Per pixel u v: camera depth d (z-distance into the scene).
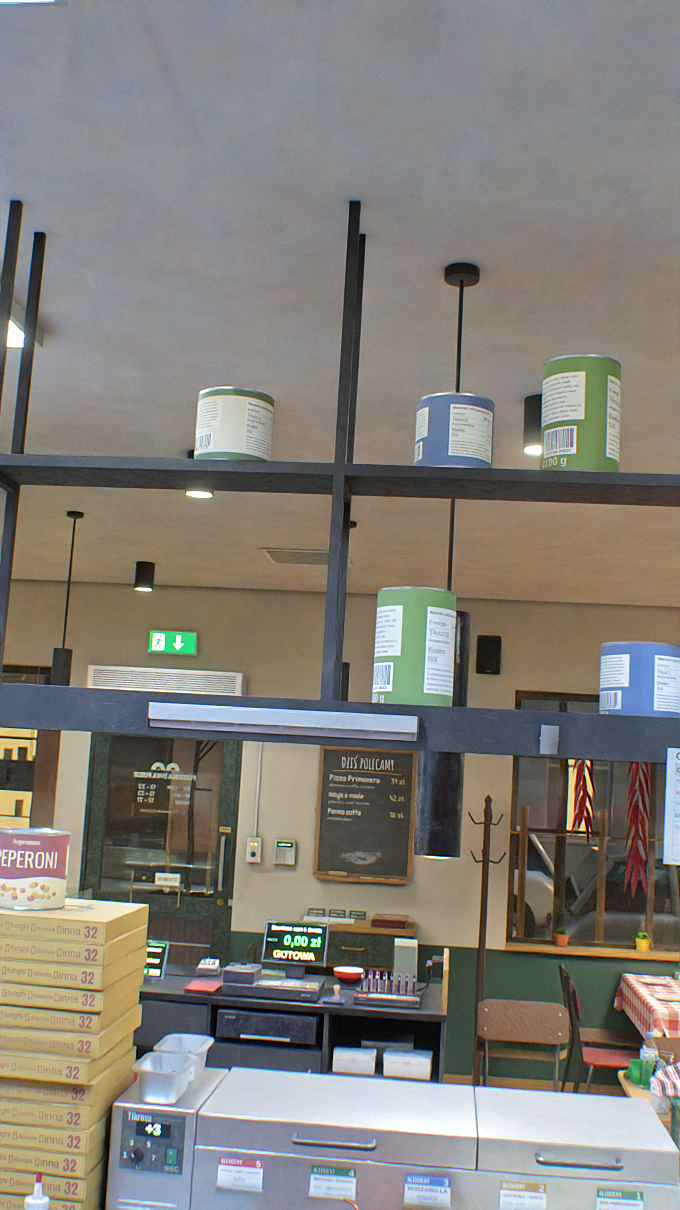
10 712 2.349
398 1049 5.044
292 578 7.321
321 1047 4.945
